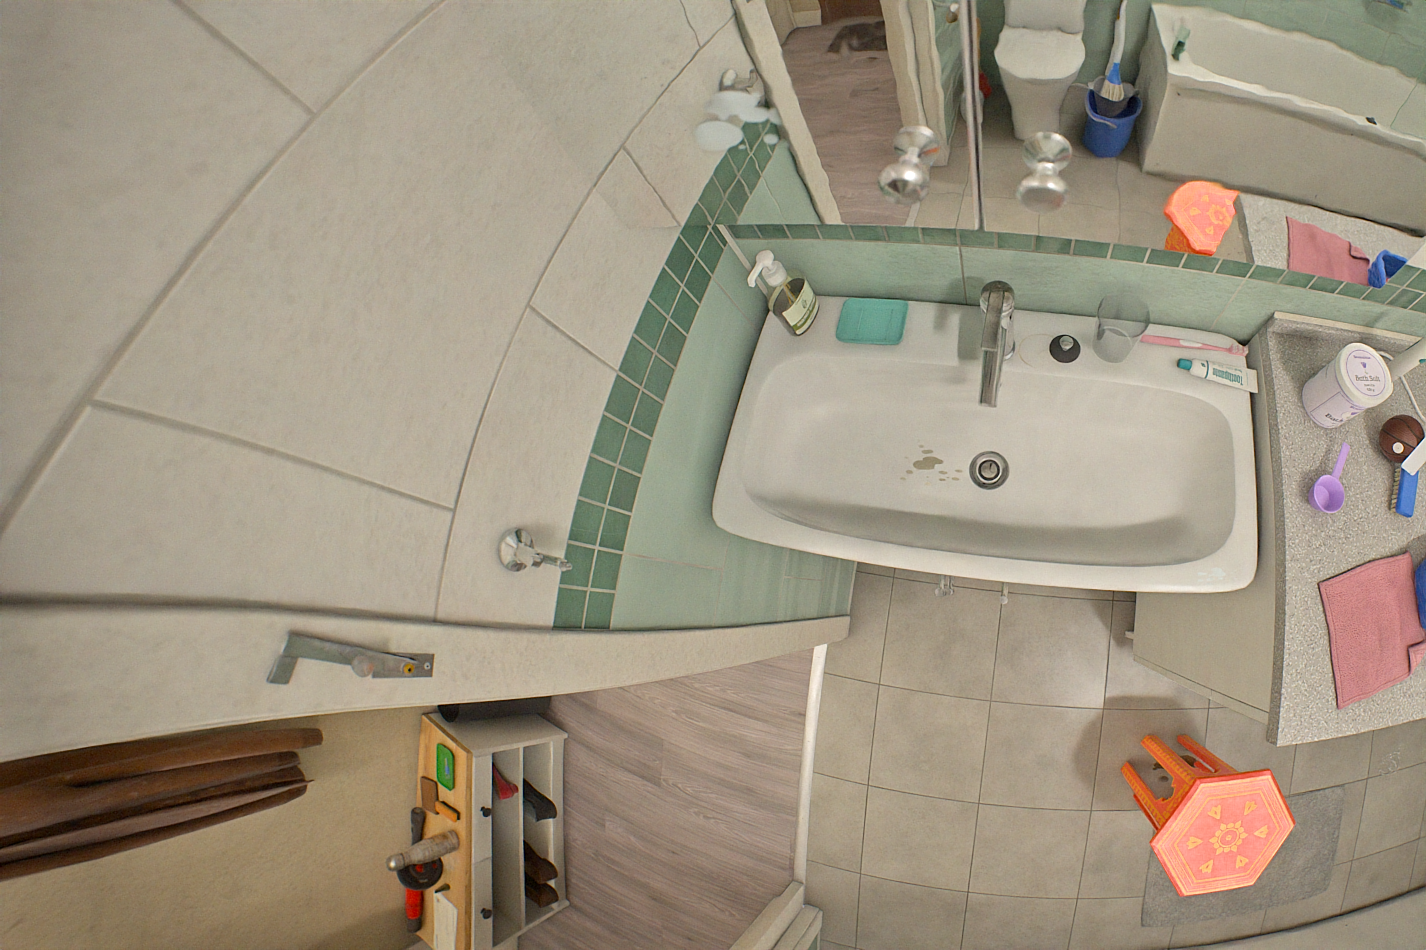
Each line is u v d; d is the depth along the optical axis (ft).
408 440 0.663
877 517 2.525
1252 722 3.953
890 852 3.447
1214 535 2.187
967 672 4.245
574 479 1.310
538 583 1.103
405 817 1.598
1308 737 1.557
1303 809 3.465
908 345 2.438
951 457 2.679
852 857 3.397
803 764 3.790
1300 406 2.168
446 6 0.497
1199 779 2.526
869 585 4.568
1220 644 2.348
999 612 4.482
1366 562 1.855
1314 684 1.653
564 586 1.222
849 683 4.169
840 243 2.160
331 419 0.446
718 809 3.489
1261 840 2.266
